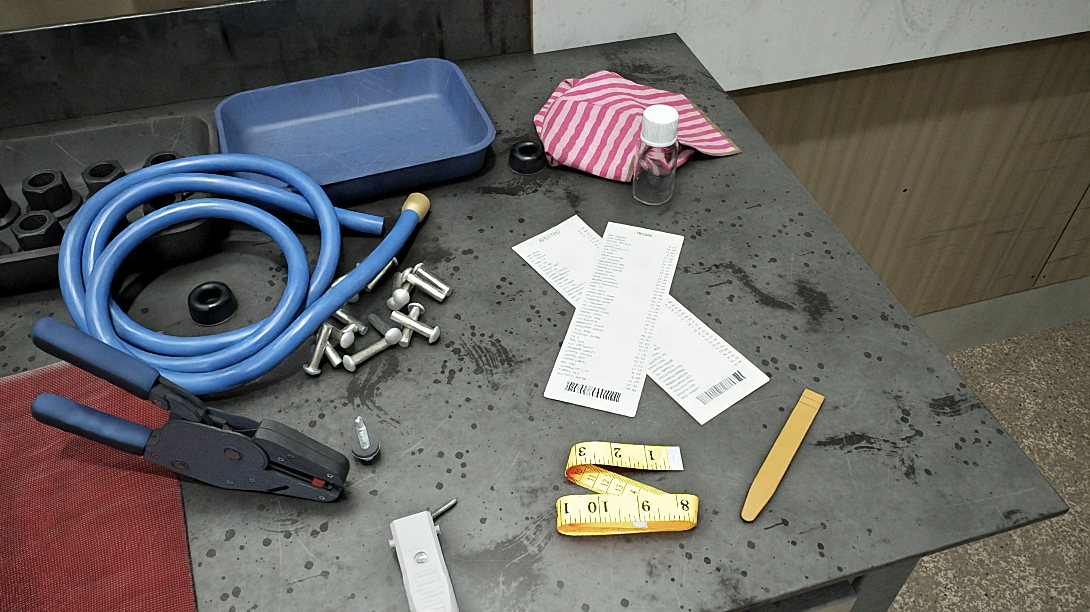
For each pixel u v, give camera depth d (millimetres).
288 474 565
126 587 530
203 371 641
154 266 740
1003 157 1429
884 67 1218
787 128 1244
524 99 927
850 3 1075
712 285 724
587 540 557
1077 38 1288
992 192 1485
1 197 767
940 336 1764
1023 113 1368
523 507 574
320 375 654
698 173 834
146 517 565
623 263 740
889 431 618
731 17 1039
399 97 914
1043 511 572
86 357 499
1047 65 1310
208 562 545
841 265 742
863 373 656
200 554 549
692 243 762
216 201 707
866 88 1235
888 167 1364
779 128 1240
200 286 697
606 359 664
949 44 1170
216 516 569
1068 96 1372
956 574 1465
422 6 926
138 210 788
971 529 563
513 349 673
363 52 942
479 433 616
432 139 868
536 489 583
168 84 904
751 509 569
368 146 860
